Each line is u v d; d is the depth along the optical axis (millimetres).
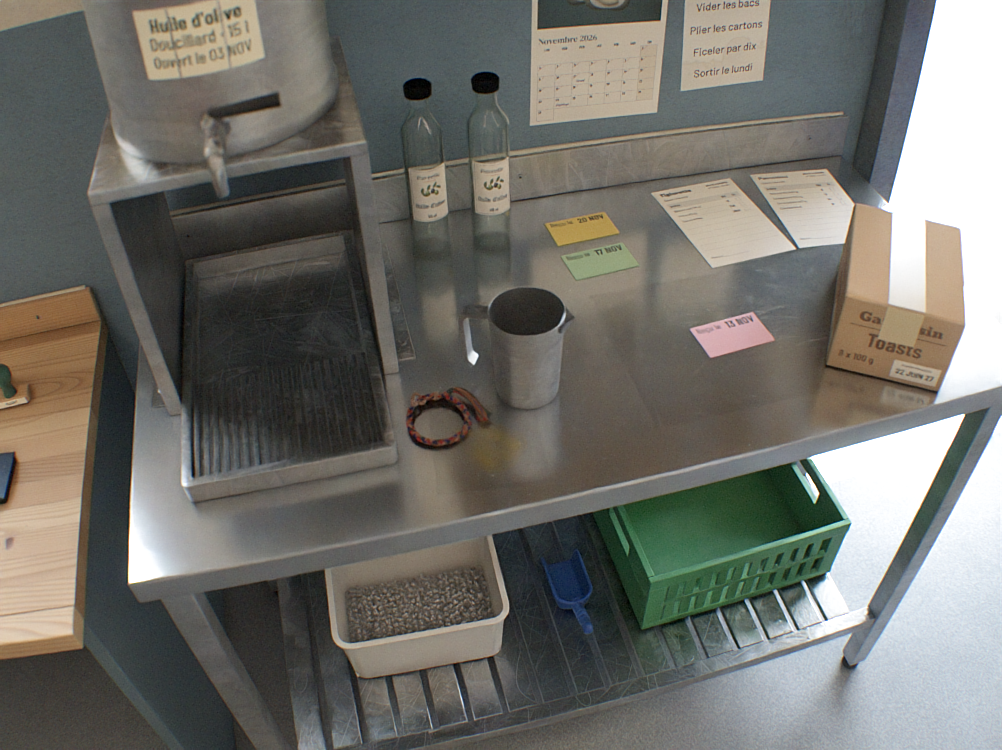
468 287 1259
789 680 1712
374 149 1306
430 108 1284
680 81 1354
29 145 1145
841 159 1503
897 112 1417
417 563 1628
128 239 940
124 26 792
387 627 1576
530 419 1073
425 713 1470
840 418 1058
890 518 1996
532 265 1292
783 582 1612
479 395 1105
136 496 996
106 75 863
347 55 1194
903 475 2088
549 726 1667
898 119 1428
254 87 861
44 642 943
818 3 1309
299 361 1151
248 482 986
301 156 899
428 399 1091
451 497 991
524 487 998
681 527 1735
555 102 1327
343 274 1282
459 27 1208
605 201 1409
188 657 1456
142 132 883
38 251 1260
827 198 1409
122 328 1399
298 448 1010
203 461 1029
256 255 1290
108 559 1150
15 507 1080
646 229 1352
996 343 1149
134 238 971
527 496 989
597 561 1950
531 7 1213
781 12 1307
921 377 1078
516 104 1314
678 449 1032
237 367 1146
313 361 1151
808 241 1322
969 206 2953
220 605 1837
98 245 1285
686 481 1025
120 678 1096
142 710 1165
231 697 1160
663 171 1445
